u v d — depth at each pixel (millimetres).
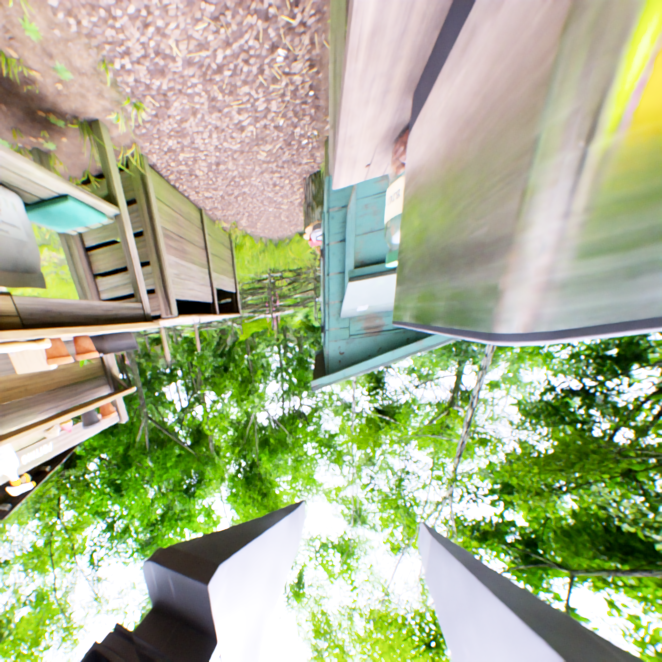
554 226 116
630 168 103
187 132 1386
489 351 6855
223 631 66
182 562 65
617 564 7810
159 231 1631
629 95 98
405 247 289
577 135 107
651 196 105
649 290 114
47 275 3413
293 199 2372
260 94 1231
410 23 203
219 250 2685
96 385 1687
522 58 127
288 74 1158
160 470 10411
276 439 18492
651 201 105
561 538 8165
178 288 1889
